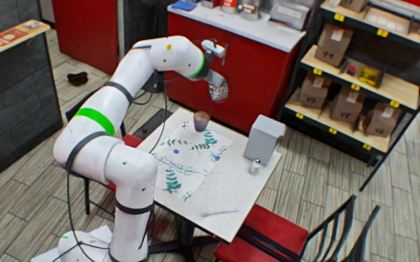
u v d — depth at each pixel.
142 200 0.860
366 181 2.418
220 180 1.466
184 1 2.461
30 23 1.942
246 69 2.352
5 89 2.088
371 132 2.289
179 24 2.424
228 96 2.592
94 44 3.155
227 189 1.435
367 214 2.357
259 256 1.536
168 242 2.040
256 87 2.398
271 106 2.468
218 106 2.711
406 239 2.227
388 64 2.166
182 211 1.342
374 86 2.040
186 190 1.414
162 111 2.964
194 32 2.397
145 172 0.813
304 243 1.648
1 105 2.120
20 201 2.223
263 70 2.280
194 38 2.430
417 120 3.240
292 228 1.653
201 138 1.637
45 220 2.140
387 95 1.982
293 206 2.360
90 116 0.882
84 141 0.834
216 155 1.566
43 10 3.835
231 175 1.490
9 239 2.025
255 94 2.441
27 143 2.490
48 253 1.320
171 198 1.382
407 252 2.155
